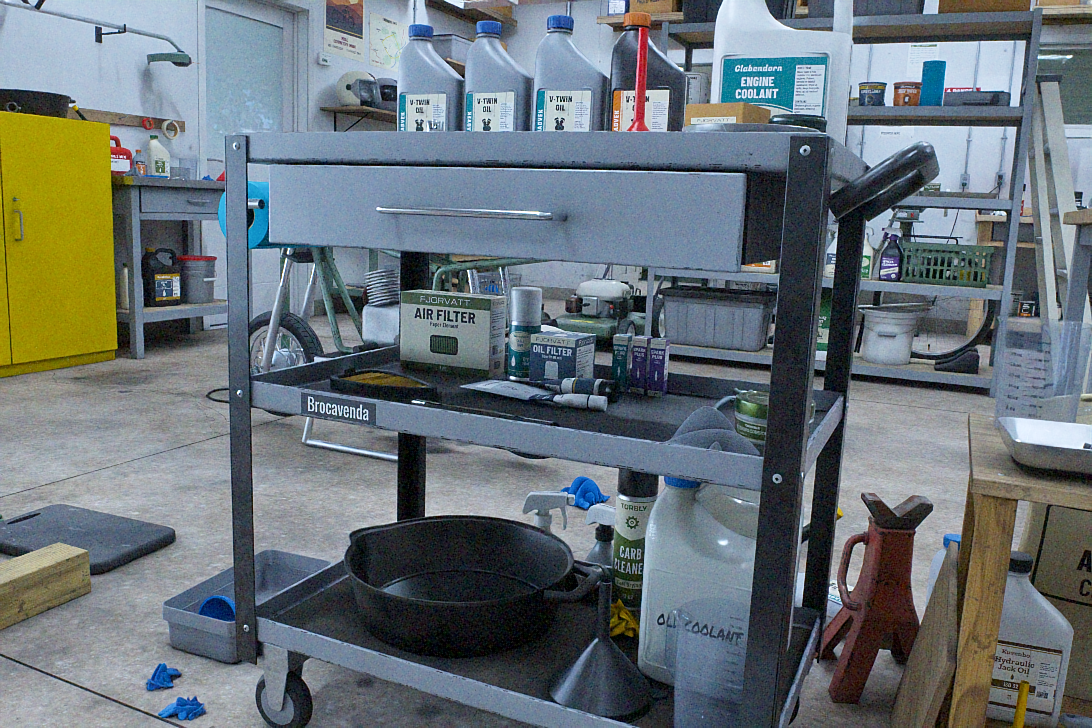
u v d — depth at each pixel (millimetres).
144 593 1753
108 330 4166
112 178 4138
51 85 4235
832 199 888
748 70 1163
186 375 3940
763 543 923
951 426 3553
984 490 949
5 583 1569
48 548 1729
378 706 1395
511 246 993
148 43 4717
